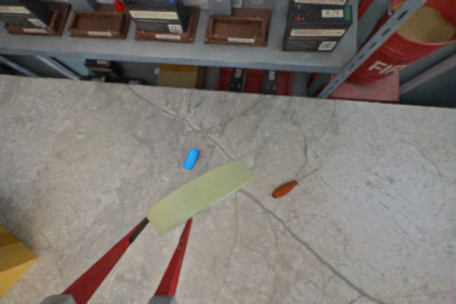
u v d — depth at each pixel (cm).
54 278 43.4
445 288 38.2
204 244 42.7
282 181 44.1
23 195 47.5
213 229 43.2
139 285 42.0
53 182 47.7
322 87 104.9
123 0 42.9
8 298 43.3
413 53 53.6
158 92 50.4
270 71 82.8
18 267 40.7
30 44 57.7
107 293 42.1
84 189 46.8
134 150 47.8
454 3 52.3
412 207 41.4
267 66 53.1
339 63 50.1
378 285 39.1
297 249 41.3
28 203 47.1
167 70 83.8
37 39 57.9
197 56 53.3
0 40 58.7
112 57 56.9
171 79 82.9
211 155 46.3
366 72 67.9
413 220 40.9
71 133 49.8
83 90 52.0
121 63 99.9
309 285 39.9
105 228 44.7
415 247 39.9
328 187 43.2
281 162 44.9
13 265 39.7
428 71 86.3
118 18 56.2
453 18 53.6
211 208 44.0
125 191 46.1
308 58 51.0
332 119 46.1
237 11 54.0
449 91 105.3
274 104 47.7
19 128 51.1
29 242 45.3
